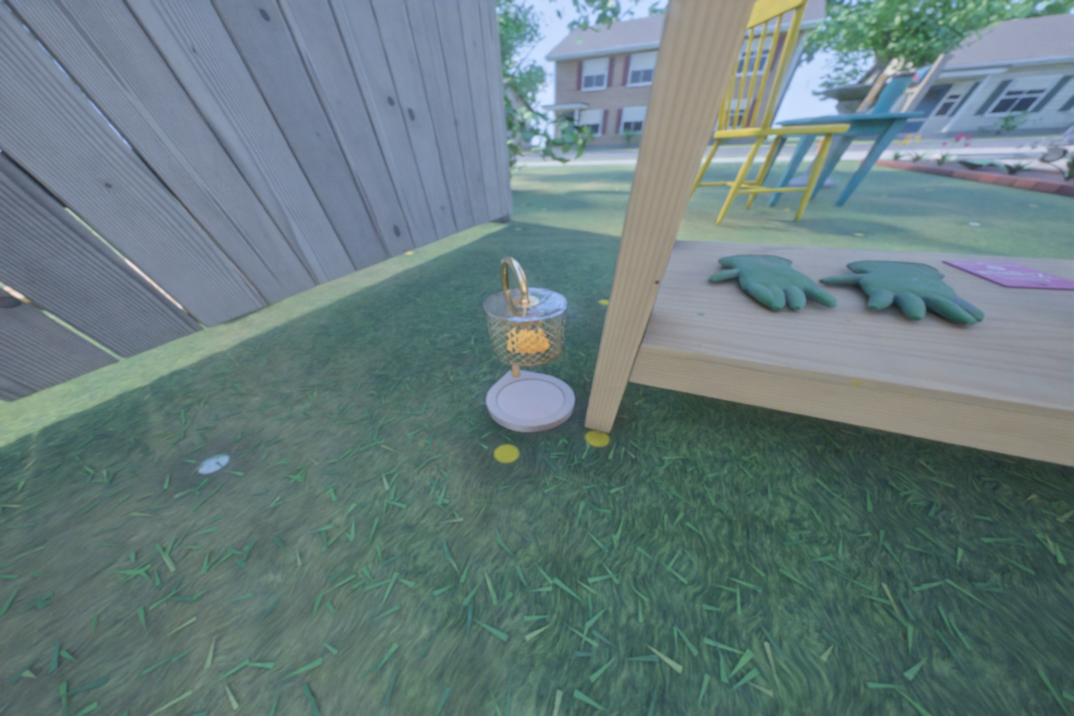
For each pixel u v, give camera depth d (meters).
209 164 0.615
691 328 0.333
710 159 1.580
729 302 0.382
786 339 0.308
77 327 0.532
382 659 0.262
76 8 0.446
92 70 0.472
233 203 0.665
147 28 0.504
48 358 0.515
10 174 0.440
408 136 1.008
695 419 0.474
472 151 1.301
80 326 0.534
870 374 0.260
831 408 0.290
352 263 0.968
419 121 1.023
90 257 0.522
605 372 0.359
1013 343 0.290
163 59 0.533
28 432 0.499
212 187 0.629
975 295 0.375
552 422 0.454
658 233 0.226
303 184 0.774
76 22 0.449
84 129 0.481
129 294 0.573
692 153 0.186
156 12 0.507
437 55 1.008
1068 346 0.283
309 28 0.691
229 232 0.674
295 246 0.800
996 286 0.394
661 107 0.175
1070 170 2.074
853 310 0.354
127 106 0.509
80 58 0.460
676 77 0.165
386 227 1.032
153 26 0.509
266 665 0.261
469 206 1.395
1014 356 0.273
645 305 0.274
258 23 0.617
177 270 0.620
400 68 0.909
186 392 0.570
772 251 0.545
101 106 0.488
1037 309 0.341
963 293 0.381
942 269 0.448
